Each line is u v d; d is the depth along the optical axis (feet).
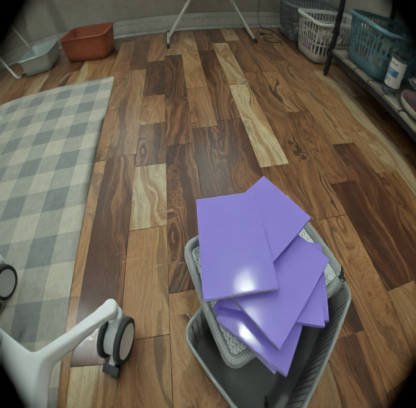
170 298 2.196
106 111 4.252
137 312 2.114
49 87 5.071
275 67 5.449
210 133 3.792
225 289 1.504
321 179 3.156
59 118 4.158
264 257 1.622
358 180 3.152
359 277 2.291
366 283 2.248
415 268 2.310
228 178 3.165
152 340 1.972
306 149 3.549
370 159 3.438
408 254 2.424
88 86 4.928
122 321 1.752
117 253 2.480
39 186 3.079
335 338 1.526
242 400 1.700
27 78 5.583
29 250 2.462
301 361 1.852
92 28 6.270
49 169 3.290
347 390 1.696
